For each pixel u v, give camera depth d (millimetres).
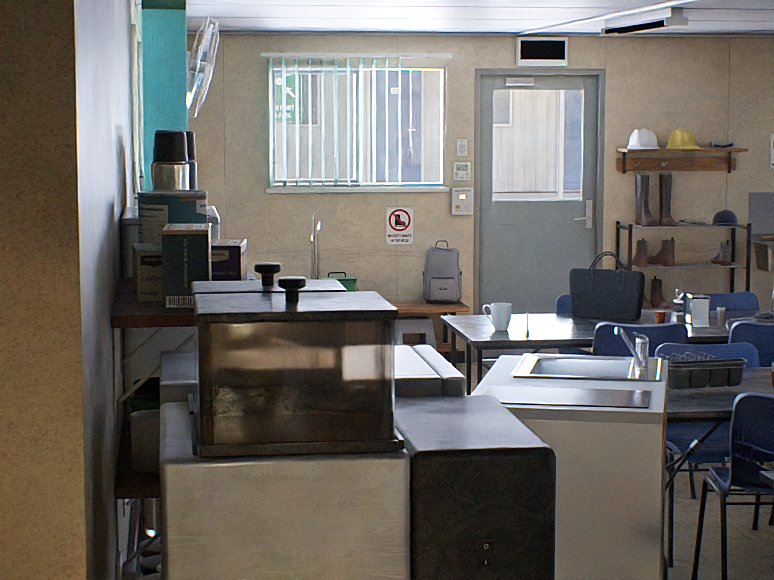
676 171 11622
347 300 1924
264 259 11288
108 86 2571
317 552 1843
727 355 6884
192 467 1812
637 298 8217
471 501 1861
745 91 11625
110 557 2342
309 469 1831
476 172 11420
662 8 8395
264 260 11289
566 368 5778
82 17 1759
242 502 1824
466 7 8399
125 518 3178
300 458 1830
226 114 11139
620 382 5294
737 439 5758
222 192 11196
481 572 1872
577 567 4879
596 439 4825
